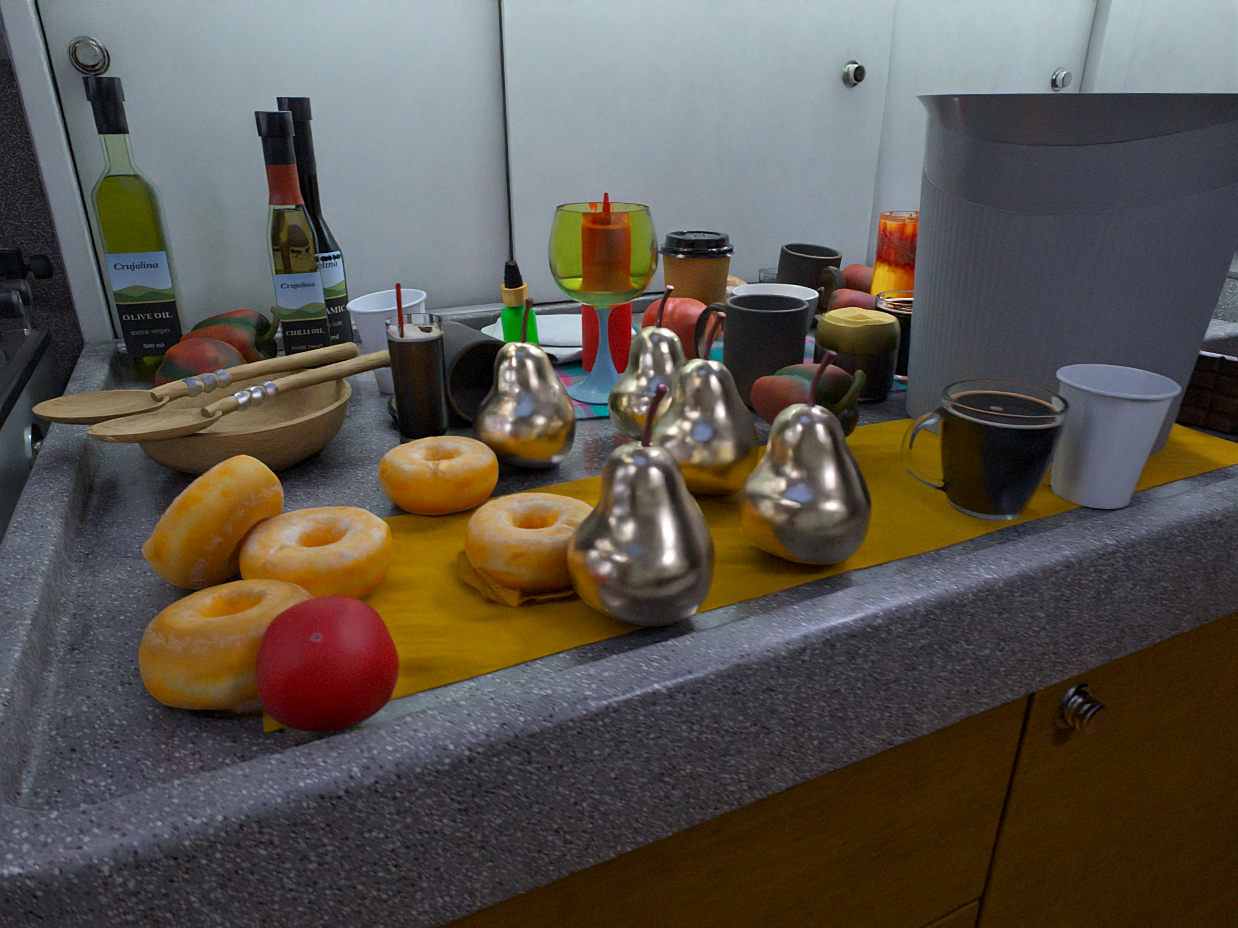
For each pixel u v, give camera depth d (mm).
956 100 652
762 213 1267
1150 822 723
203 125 936
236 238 990
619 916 456
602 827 403
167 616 413
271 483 510
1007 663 508
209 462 630
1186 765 714
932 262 728
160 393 667
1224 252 642
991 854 627
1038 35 1404
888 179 1374
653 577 437
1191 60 1559
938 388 748
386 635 387
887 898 574
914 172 1393
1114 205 610
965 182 671
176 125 926
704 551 455
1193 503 566
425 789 348
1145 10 1465
